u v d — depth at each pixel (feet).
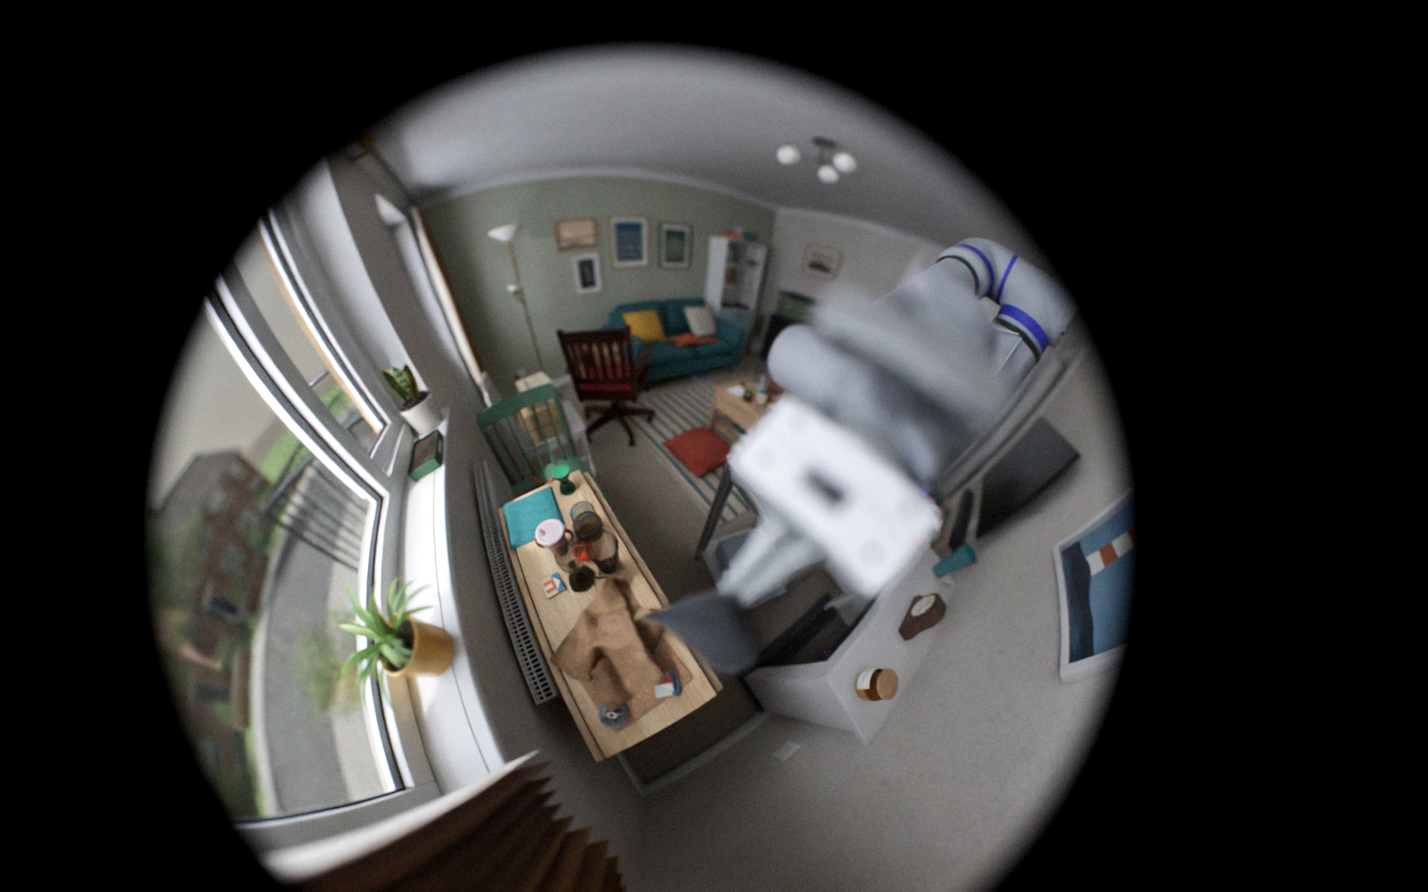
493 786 0.667
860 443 0.362
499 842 0.416
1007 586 0.923
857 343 0.218
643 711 1.631
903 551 0.310
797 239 5.037
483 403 6.756
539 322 6.269
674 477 5.930
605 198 3.508
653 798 2.503
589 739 1.543
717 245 5.537
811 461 0.420
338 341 1.022
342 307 0.909
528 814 0.622
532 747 1.442
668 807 2.131
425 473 1.984
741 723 3.388
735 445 6.507
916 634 1.505
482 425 3.029
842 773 1.190
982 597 1.220
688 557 4.905
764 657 3.791
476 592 2.002
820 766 1.452
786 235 5.218
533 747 1.453
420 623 1.053
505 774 0.828
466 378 5.699
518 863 0.367
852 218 2.785
